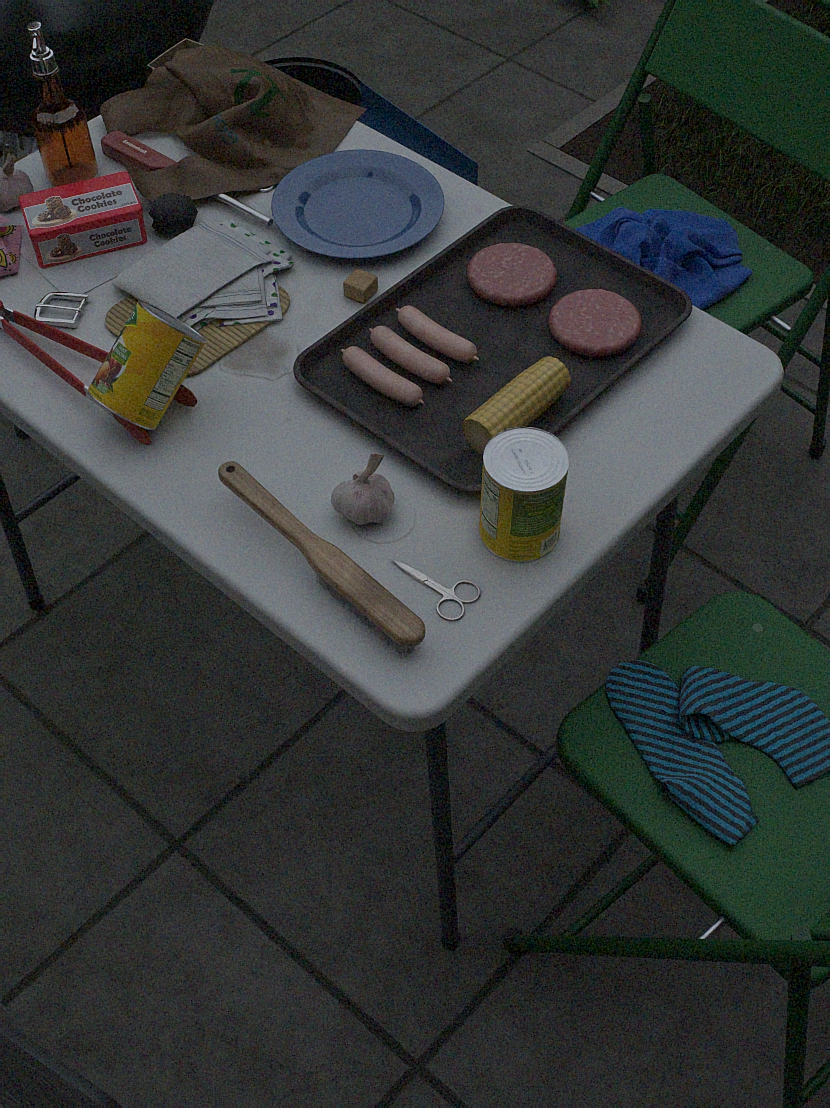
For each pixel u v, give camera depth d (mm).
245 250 1458
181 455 1302
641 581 2059
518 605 1193
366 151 1571
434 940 1743
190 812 1856
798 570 2116
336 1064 1644
